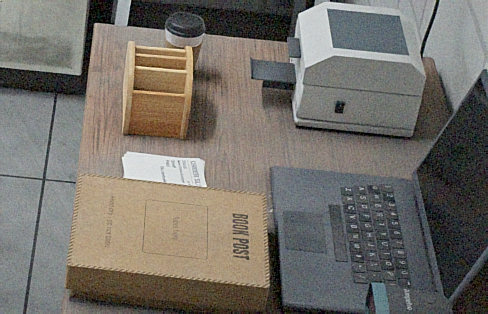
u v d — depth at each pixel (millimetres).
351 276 1997
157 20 4090
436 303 1756
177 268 1909
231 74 2446
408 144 2315
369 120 2307
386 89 2275
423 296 1764
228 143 2271
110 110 2320
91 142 2240
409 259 2040
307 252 2033
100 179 2060
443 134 2145
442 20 2594
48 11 3520
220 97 2382
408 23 2386
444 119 2387
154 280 1898
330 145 2292
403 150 2299
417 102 2285
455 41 2484
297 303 1940
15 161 3459
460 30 2457
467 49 2398
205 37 2542
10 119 3607
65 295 1936
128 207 2011
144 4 4161
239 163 2228
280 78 2348
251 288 1894
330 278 1989
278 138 2296
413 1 2855
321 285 1975
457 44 2468
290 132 2313
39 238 3222
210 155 2239
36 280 3101
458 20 2478
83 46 3591
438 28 2618
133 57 2248
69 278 1905
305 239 2057
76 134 3577
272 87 2380
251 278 1906
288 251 2031
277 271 2017
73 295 1930
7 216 3278
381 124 2310
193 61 2388
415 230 2098
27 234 3230
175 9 4152
